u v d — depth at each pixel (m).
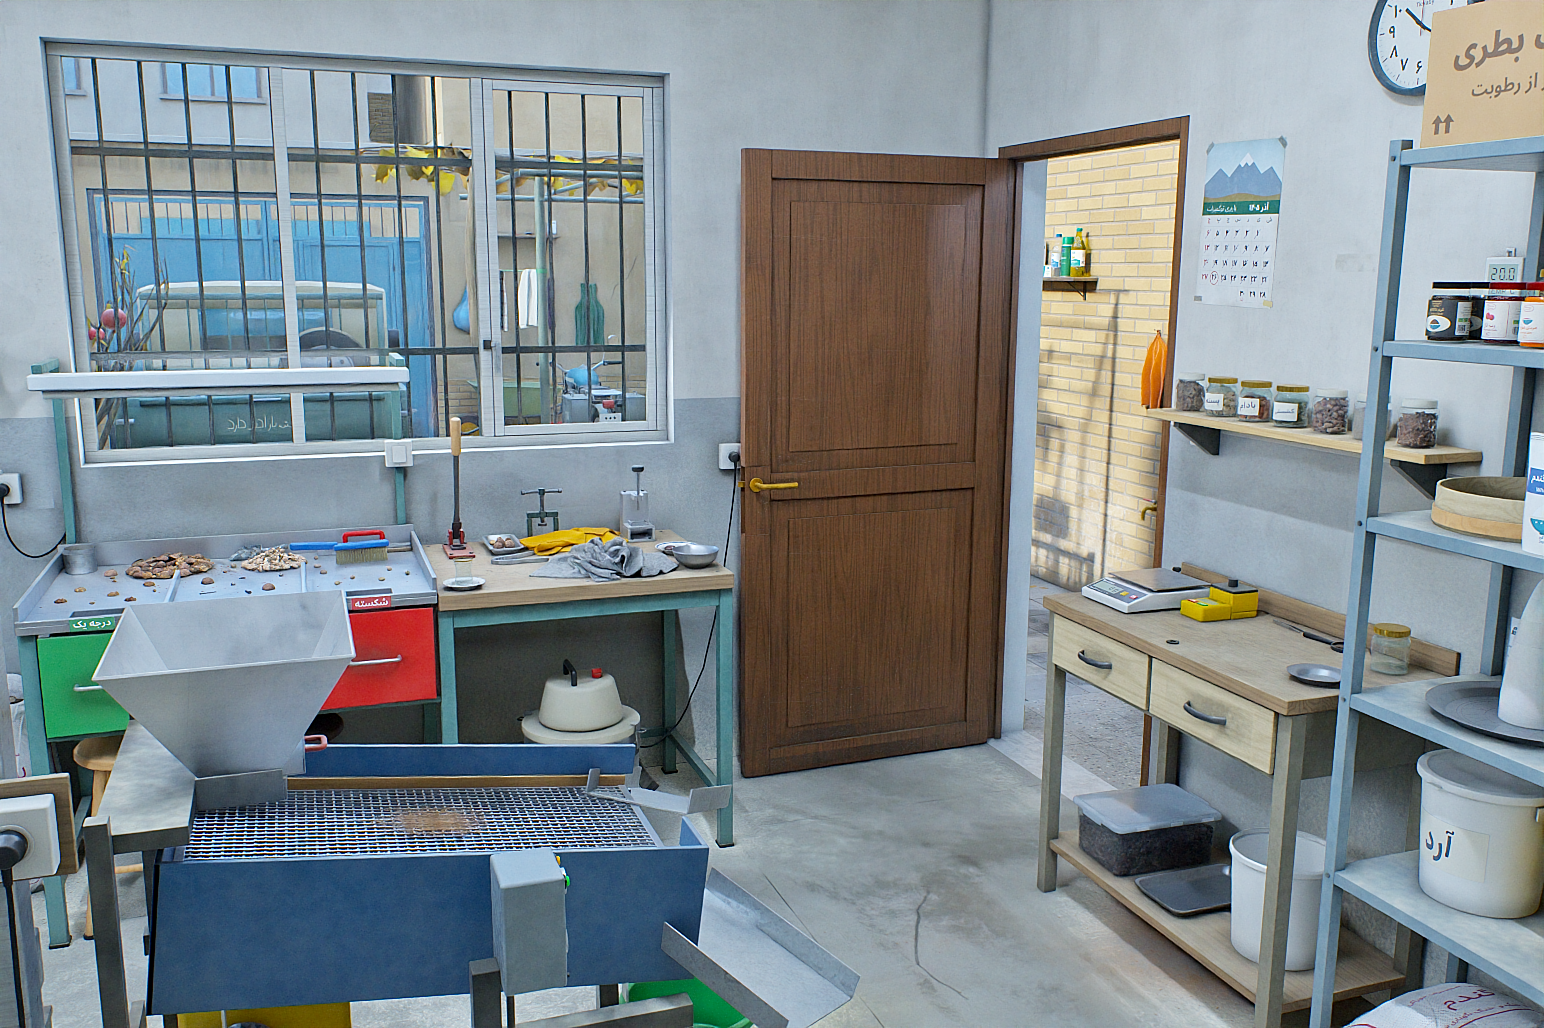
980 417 4.617
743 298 4.228
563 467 4.340
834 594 4.535
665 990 3.040
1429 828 2.569
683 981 3.055
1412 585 2.965
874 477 4.503
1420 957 2.985
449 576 3.766
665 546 4.104
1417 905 2.553
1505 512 2.323
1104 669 3.340
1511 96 2.233
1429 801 2.563
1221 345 3.525
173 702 1.872
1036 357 4.760
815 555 4.480
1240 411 3.285
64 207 3.786
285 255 4.009
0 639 1.502
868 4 4.410
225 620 2.228
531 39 4.063
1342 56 3.066
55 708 3.270
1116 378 6.702
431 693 3.586
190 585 3.645
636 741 3.902
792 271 4.265
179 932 1.866
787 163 4.185
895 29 4.458
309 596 2.283
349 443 4.172
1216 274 3.525
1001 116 4.525
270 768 2.013
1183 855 3.504
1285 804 2.762
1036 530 7.524
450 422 3.940
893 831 4.116
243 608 2.243
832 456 4.444
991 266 4.527
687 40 4.227
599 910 2.082
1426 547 2.922
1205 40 3.512
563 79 4.194
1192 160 3.592
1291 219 3.252
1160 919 3.235
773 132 4.378
